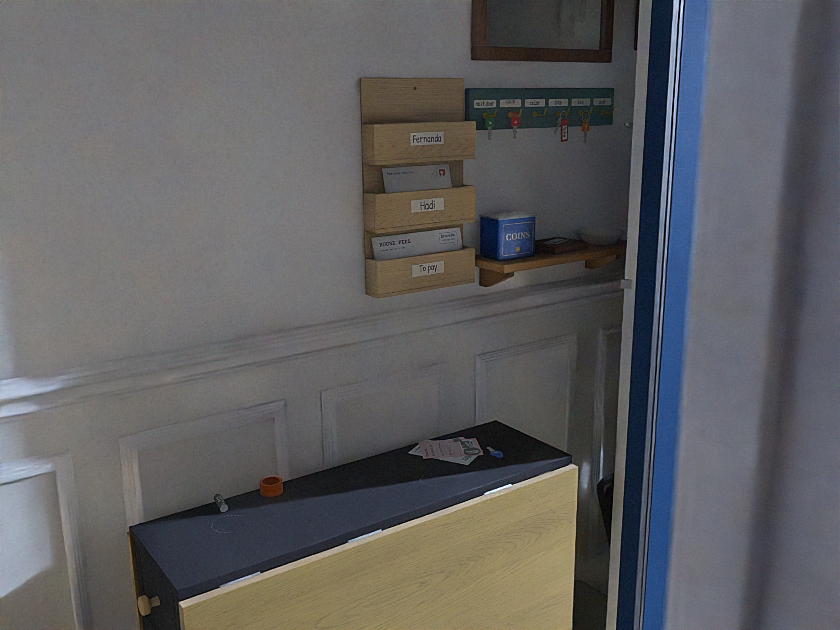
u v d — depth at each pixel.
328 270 1.628
